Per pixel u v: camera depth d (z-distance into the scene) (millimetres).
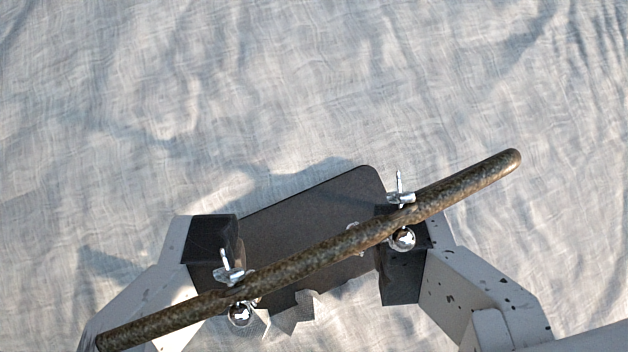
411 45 226
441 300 82
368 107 217
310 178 208
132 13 218
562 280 209
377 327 197
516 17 236
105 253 194
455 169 215
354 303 198
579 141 225
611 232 216
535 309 64
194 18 220
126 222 197
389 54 224
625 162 226
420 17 229
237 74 215
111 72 211
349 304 198
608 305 208
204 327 191
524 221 213
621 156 226
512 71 228
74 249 192
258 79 216
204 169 203
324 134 212
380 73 222
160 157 205
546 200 216
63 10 216
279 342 191
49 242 191
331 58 220
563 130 225
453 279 76
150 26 218
